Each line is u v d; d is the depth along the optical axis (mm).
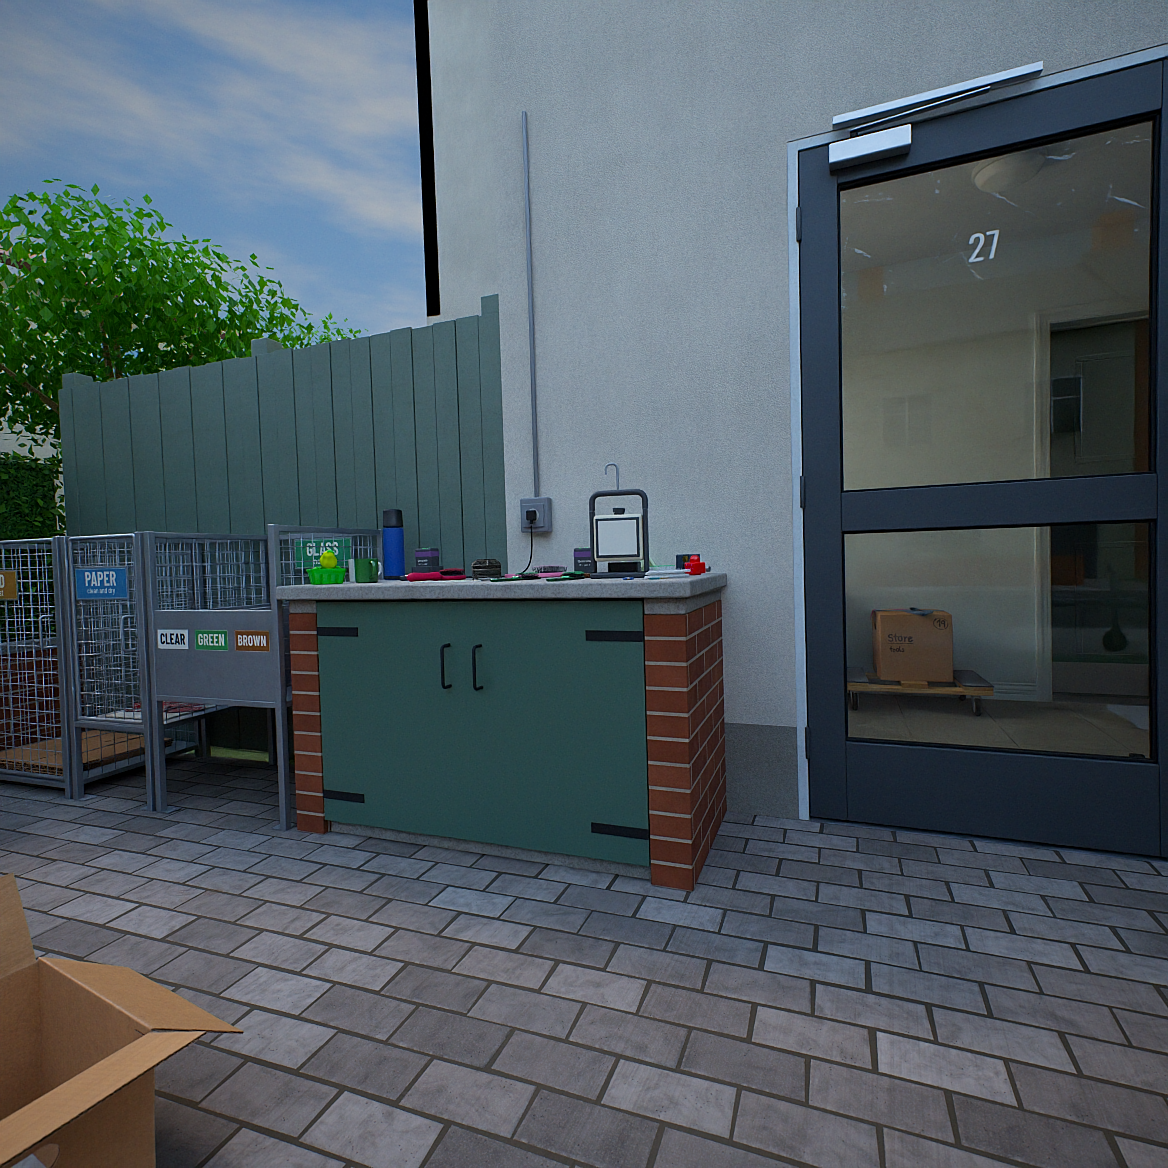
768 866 1814
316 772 2113
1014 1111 1023
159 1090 1114
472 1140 994
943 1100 1044
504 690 1859
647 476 2256
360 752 2049
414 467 2602
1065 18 1798
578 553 2159
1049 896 1634
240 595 2963
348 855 1961
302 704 2123
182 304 6646
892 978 1334
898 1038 1174
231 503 2960
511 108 2384
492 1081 1100
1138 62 1749
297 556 2777
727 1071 1108
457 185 4809
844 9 1986
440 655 1882
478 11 4694
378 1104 1065
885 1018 1224
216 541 2947
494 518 2483
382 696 2011
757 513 2130
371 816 2044
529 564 2351
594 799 1773
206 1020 987
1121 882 1694
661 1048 1160
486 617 1871
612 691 1743
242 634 2192
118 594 2393
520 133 2375
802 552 2088
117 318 6312
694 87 2151
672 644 1677
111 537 2402
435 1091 1084
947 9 1893
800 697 2107
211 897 1743
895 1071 1100
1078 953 1408
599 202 2280
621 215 2254
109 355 6591
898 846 1916
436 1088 1090
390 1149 983
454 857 1922
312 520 2800
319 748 2105
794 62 2041
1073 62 1794
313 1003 1312
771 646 2130
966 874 1746
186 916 1655
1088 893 1645
